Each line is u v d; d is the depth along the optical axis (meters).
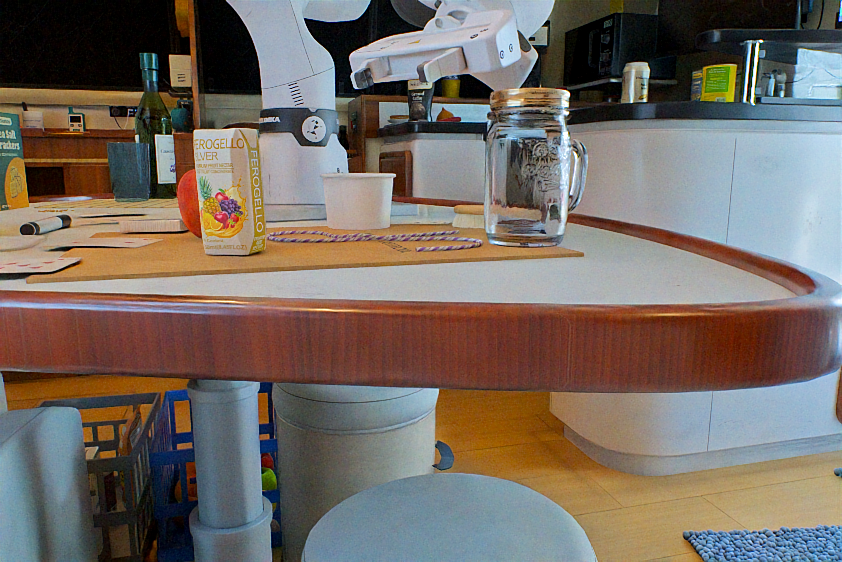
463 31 0.672
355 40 2.836
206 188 0.511
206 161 0.506
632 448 1.601
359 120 2.676
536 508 0.708
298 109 0.935
